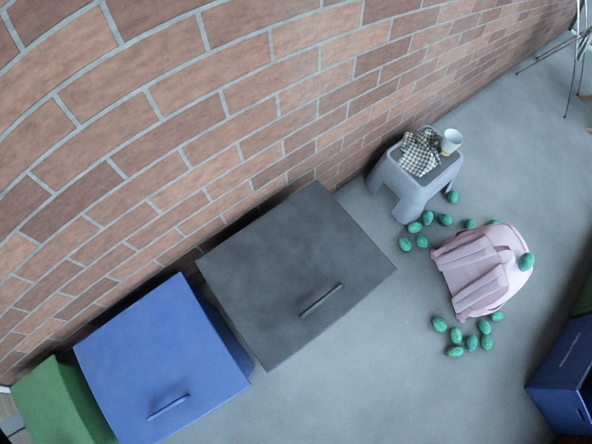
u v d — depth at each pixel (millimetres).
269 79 520
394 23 604
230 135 571
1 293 382
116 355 616
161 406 568
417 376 904
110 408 549
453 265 953
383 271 726
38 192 345
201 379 605
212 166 606
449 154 1041
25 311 470
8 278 382
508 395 838
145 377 597
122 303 762
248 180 739
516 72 1693
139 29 297
